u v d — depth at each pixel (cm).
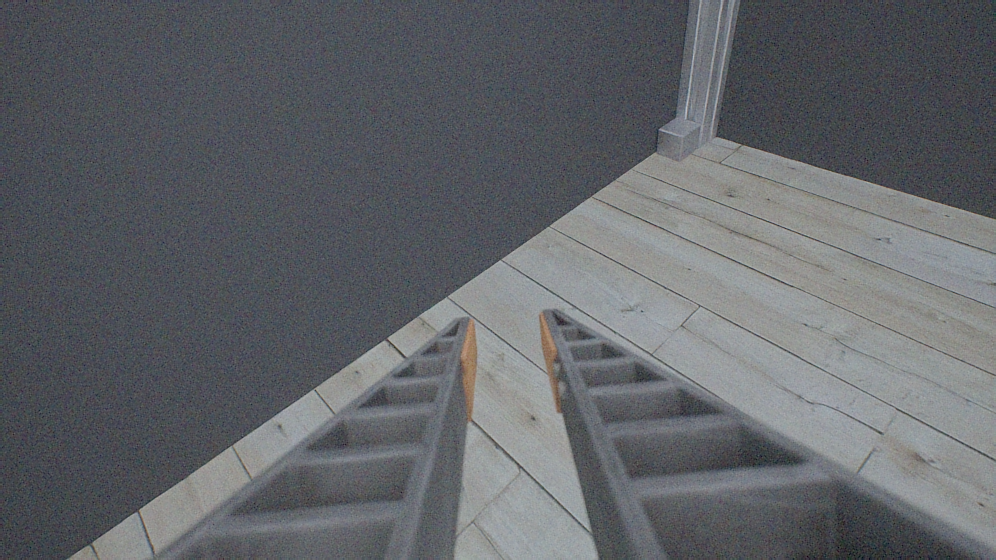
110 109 27.9
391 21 36.2
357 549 5.5
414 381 9.5
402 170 42.4
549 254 56.1
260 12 30.6
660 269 52.3
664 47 59.4
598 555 7.0
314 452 7.0
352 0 33.8
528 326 48.8
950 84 48.8
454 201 47.8
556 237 58.0
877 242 51.5
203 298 35.9
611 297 50.3
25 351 30.3
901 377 40.5
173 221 32.5
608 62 53.9
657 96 62.9
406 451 6.8
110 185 29.4
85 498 36.7
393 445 7.0
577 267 54.0
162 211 31.8
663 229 56.8
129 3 26.6
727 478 5.5
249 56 31.2
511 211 53.9
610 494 5.5
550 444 39.7
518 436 40.6
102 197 29.4
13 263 28.1
